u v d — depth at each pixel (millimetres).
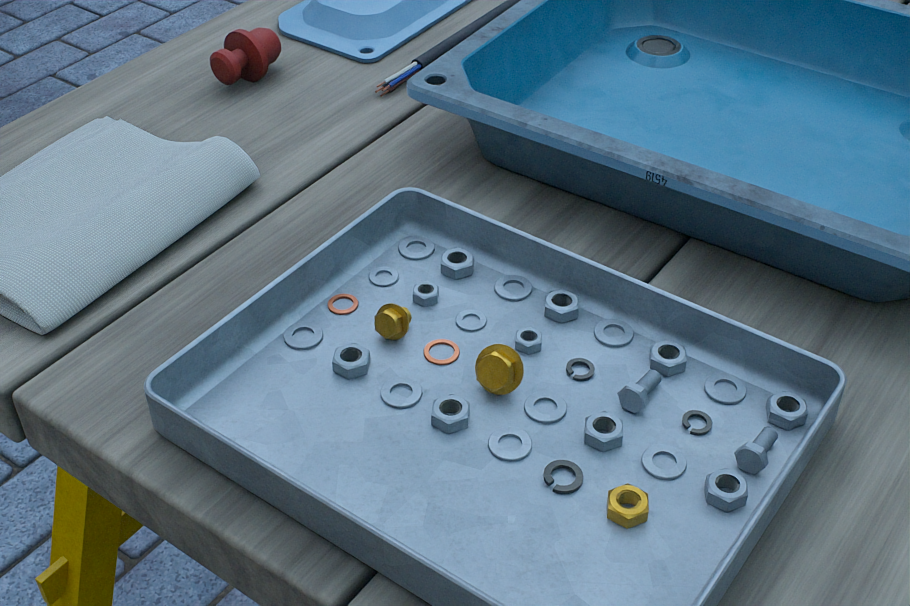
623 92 751
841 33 758
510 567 457
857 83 760
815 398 526
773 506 462
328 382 540
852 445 513
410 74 770
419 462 501
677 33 816
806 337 570
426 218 627
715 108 734
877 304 590
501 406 528
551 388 537
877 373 549
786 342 523
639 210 637
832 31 761
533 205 659
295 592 460
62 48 2089
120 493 521
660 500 484
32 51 2083
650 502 483
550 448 507
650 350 549
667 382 540
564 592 448
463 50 691
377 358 553
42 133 723
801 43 775
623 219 648
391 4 821
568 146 614
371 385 539
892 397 537
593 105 738
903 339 568
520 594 447
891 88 751
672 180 587
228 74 748
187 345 522
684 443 509
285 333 565
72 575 866
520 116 631
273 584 470
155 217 619
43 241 597
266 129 725
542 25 751
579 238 635
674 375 543
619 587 450
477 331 568
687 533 470
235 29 834
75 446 524
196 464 506
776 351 527
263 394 534
